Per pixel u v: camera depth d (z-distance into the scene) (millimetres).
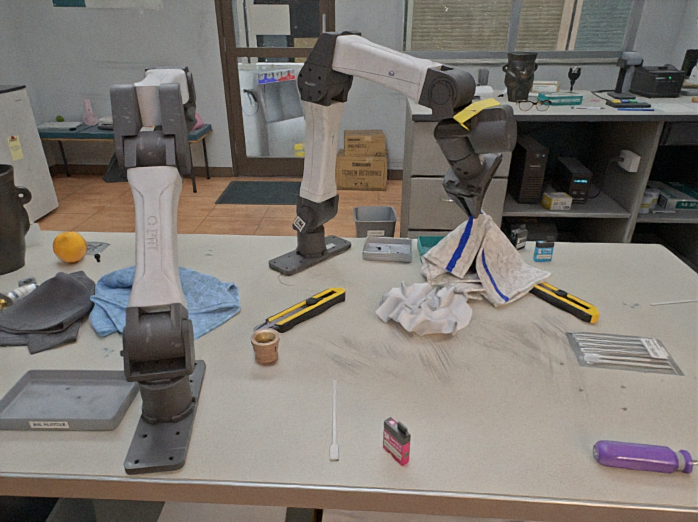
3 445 648
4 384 752
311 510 1208
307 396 724
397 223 3384
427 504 586
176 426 654
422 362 792
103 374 747
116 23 3839
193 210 3612
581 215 2347
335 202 1056
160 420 659
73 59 3976
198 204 3722
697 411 698
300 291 992
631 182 2336
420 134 2181
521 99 2358
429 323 845
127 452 617
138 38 3876
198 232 3256
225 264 1098
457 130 795
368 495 585
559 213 2349
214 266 1090
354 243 1195
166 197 682
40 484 610
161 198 681
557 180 2593
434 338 850
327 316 911
